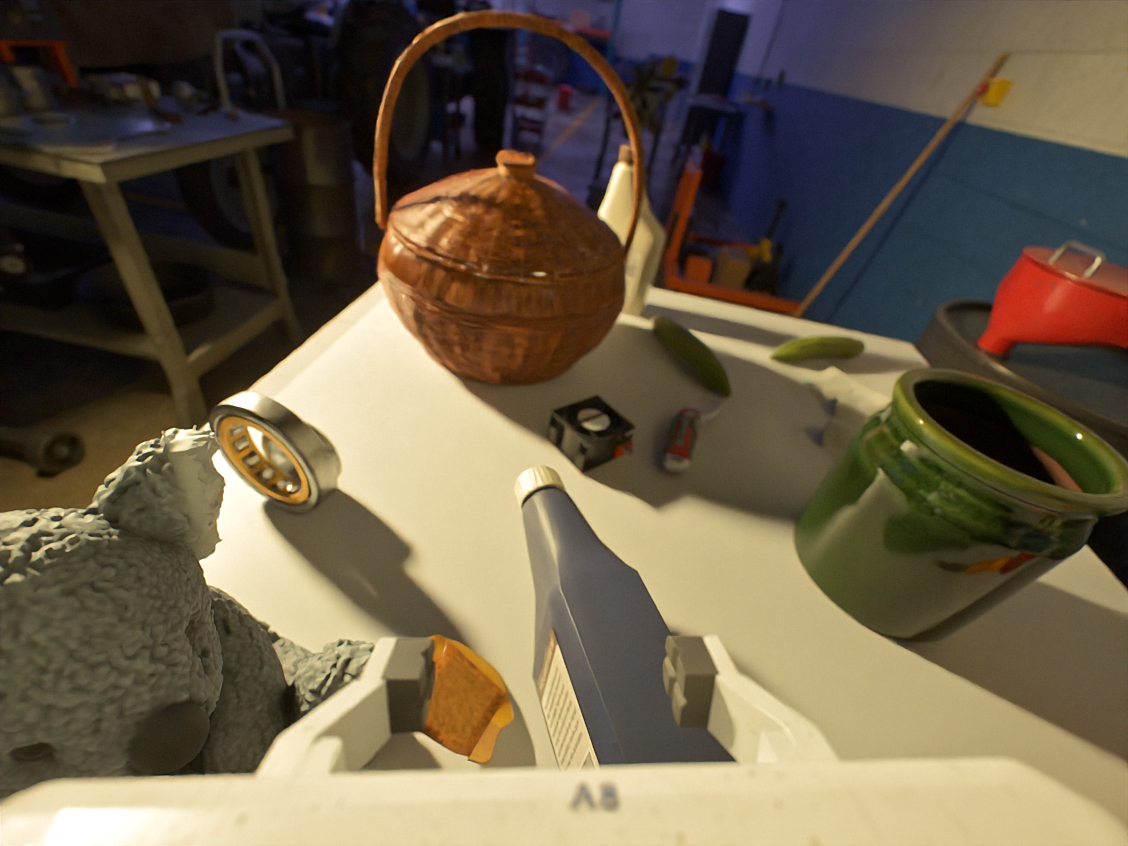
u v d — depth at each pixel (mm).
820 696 341
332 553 366
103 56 2094
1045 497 279
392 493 420
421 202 499
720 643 134
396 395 524
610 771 89
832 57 3401
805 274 3099
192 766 227
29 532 150
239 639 241
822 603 403
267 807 80
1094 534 869
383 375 548
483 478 451
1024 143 1612
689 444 510
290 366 539
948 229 1886
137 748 154
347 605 337
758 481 511
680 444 504
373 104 3287
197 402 1580
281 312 1920
